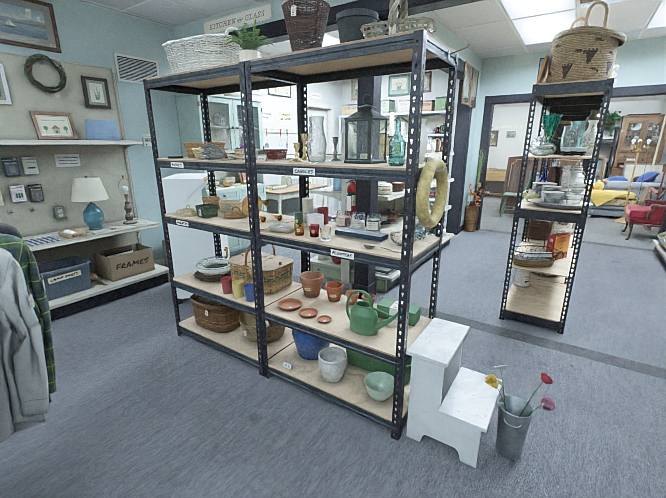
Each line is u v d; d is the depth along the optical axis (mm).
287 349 2392
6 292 1065
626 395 2096
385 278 3495
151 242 4153
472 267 4252
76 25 3241
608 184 7204
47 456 1698
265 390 2147
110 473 1609
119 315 3088
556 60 2487
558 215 2600
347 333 1869
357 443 1766
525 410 1682
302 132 2212
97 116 3448
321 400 2062
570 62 2407
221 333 2596
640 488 1533
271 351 2370
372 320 1822
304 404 2031
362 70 1908
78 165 3379
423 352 1644
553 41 2516
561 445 1751
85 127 3250
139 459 1680
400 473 1605
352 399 1924
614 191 6850
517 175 7342
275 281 2555
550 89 2454
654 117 7603
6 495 1510
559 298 3162
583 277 3927
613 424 1881
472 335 2752
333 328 1920
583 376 2267
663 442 1767
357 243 1765
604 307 3213
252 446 1750
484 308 3200
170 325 2916
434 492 1518
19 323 1100
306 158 2082
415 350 1660
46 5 3028
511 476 1589
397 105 6328
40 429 1858
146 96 2278
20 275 1068
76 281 3129
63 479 1581
